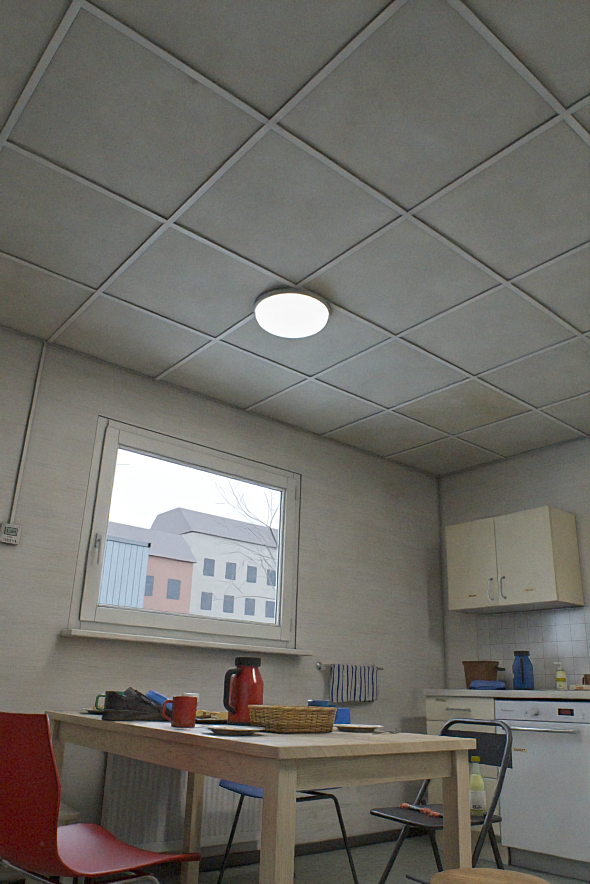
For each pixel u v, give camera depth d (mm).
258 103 1931
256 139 2053
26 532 3053
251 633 3705
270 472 4114
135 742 2170
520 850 3427
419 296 2860
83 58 1797
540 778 3369
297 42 1736
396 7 1622
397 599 4555
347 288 2825
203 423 3869
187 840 2925
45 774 1416
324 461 4432
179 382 3760
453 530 4553
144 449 3562
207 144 2089
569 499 4281
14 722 1489
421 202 2301
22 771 1449
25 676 2888
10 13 1668
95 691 3071
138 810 2959
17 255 2672
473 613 4554
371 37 1713
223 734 1878
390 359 3412
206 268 2723
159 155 2139
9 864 1574
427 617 4709
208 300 2950
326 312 2928
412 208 2331
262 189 2276
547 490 4424
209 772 1819
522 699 3878
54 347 3377
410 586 4674
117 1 1635
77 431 3346
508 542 4190
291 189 2271
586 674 3664
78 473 3293
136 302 2984
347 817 3817
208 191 2293
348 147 2081
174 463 3699
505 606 4152
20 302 3010
